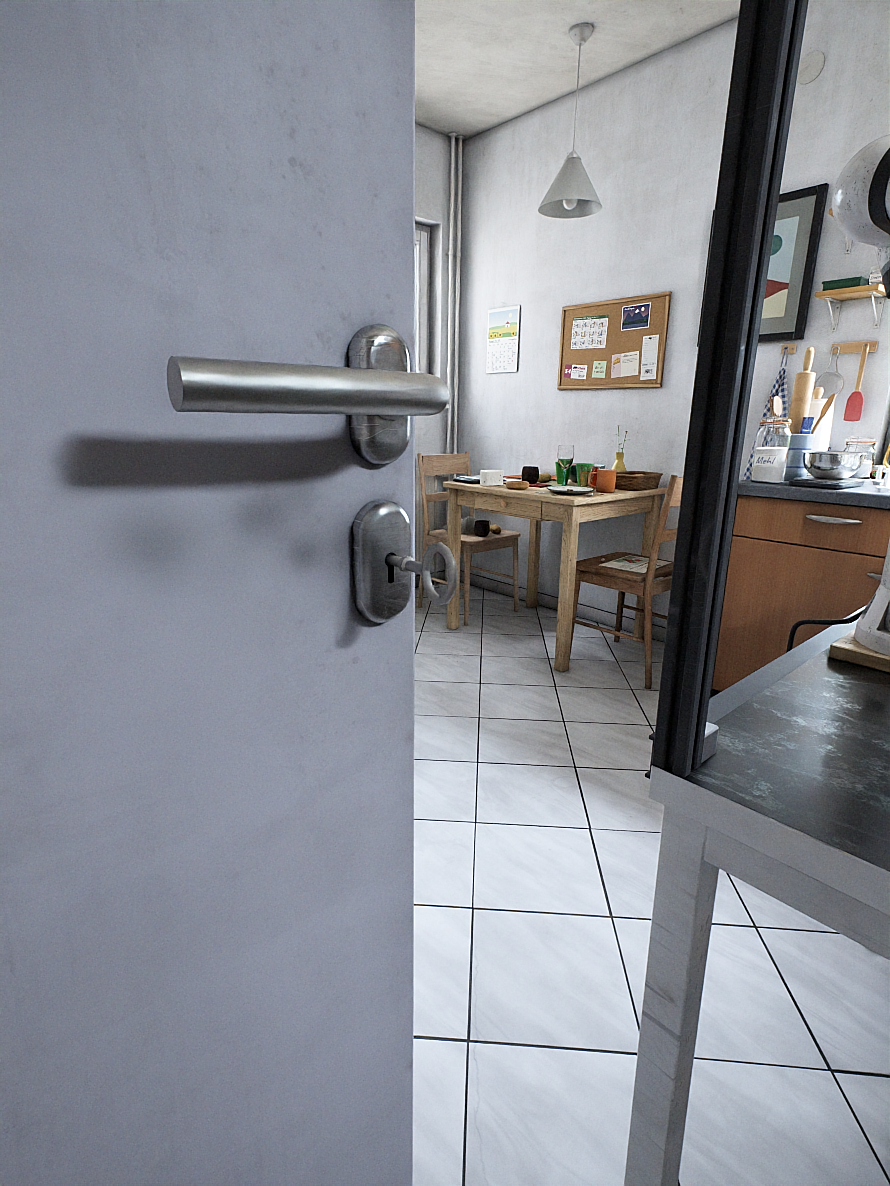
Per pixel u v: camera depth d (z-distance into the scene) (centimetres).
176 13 25.2
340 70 29.8
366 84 30.7
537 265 333.2
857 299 231.6
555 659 274.4
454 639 311.2
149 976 32.8
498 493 281.0
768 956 131.9
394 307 34.2
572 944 133.5
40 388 24.6
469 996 121.5
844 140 227.7
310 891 38.7
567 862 157.6
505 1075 107.4
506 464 371.8
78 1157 32.3
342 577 35.5
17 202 23.1
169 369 22.9
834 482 195.9
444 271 368.5
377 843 41.7
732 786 51.2
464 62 279.3
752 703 66.1
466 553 323.4
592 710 238.7
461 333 382.2
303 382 24.6
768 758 55.5
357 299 32.7
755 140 40.8
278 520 32.3
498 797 183.6
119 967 31.6
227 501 30.3
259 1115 39.7
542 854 160.3
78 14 23.2
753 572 216.6
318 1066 42.2
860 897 43.7
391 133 32.1
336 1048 43.0
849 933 45.6
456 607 322.4
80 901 29.7
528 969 127.4
